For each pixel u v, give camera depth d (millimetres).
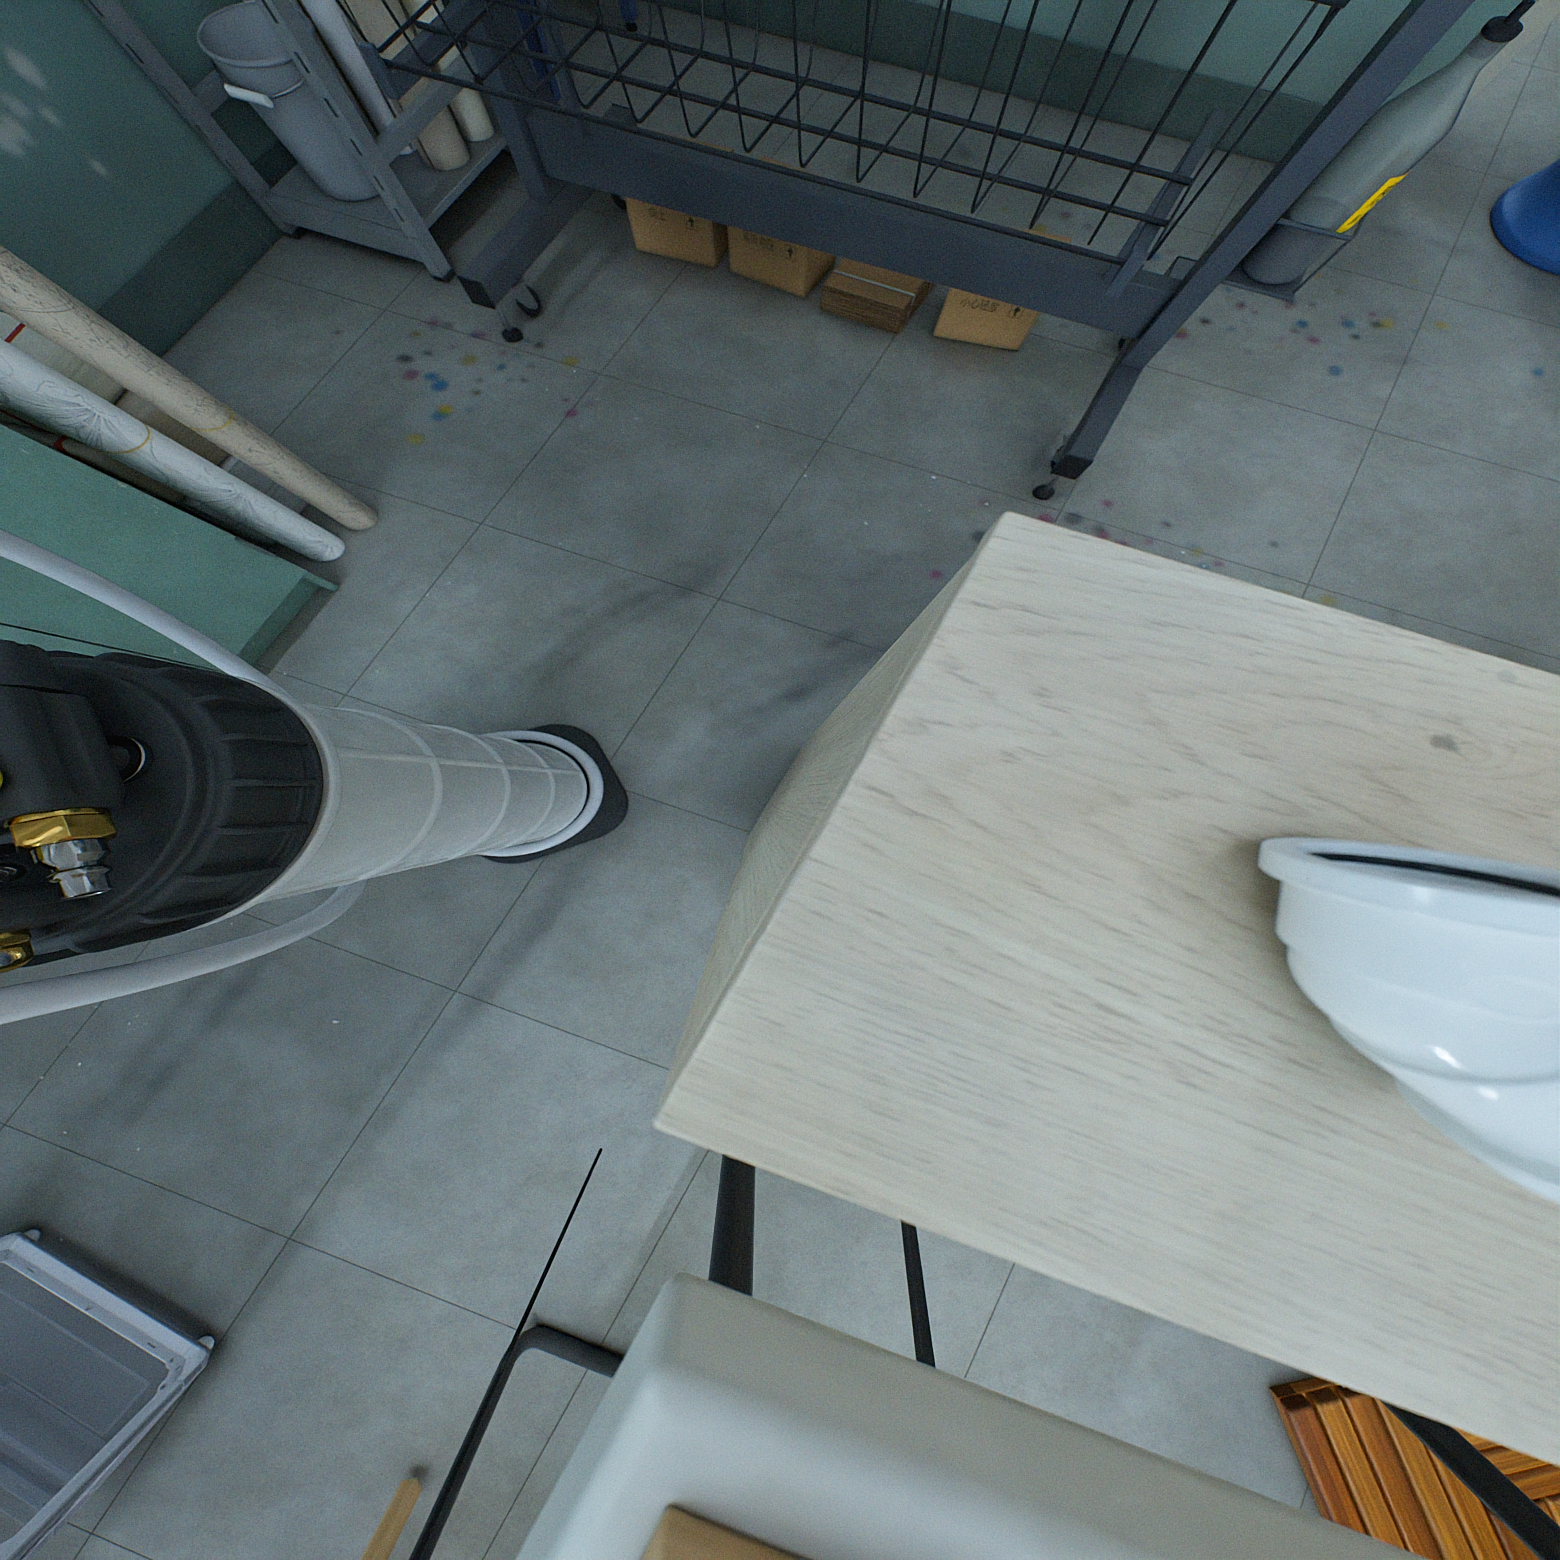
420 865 511
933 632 147
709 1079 122
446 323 1053
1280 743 139
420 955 823
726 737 896
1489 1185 119
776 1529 115
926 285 1036
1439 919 89
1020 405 1030
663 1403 120
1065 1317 741
